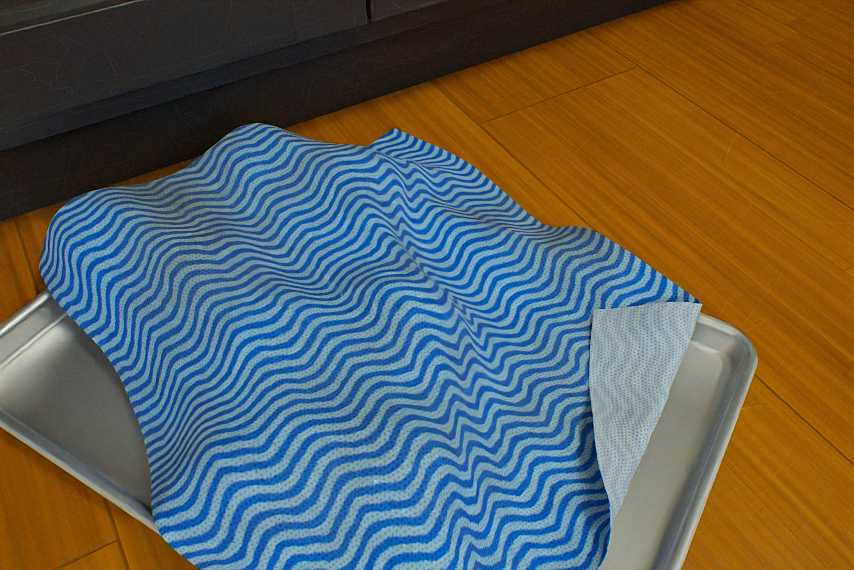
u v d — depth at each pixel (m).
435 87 0.722
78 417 0.464
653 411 0.458
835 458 0.445
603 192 0.613
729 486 0.432
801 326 0.515
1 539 0.411
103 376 0.486
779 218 0.591
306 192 0.515
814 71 0.740
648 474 0.437
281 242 0.498
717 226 0.585
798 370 0.489
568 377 0.483
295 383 0.398
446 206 0.574
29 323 0.501
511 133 0.670
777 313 0.523
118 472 0.438
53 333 0.510
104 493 0.407
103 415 0.465
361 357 0.411
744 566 0.400
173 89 0.515
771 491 0.430
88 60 0.453
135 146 0.609
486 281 0.535
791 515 0.420
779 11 0.826
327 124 0.680
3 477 0.437
